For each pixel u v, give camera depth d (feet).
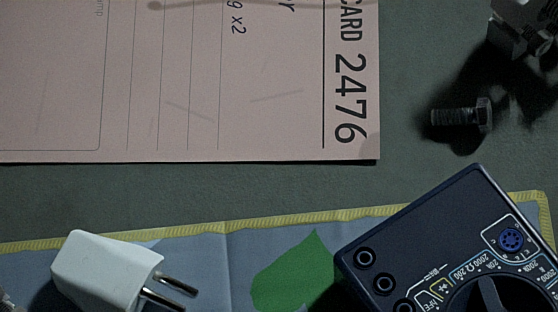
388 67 2.253
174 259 2.141
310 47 2.266
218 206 2.175
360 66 2.248
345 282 2.044
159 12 2.304
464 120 2.187
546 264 2.020
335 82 2.240
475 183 2.071
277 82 2.246
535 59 2.249
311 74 2.248
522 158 2.186
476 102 2.225
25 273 2.141
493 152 2.192
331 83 2.240
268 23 2.287
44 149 2.218
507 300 2.029
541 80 2.235
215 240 2.150
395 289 2.015
